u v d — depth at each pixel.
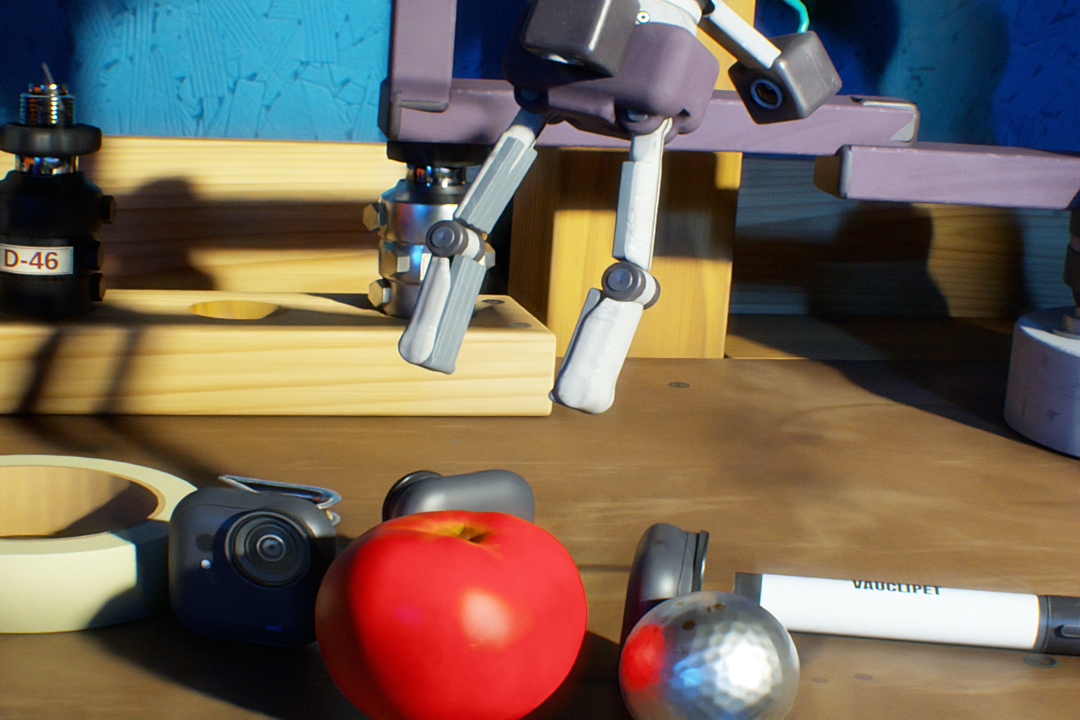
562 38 0.527
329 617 0.450
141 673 0.496
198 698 0.482
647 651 0.454
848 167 0.788
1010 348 1.010
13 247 0.755
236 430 0.747
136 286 0.989
